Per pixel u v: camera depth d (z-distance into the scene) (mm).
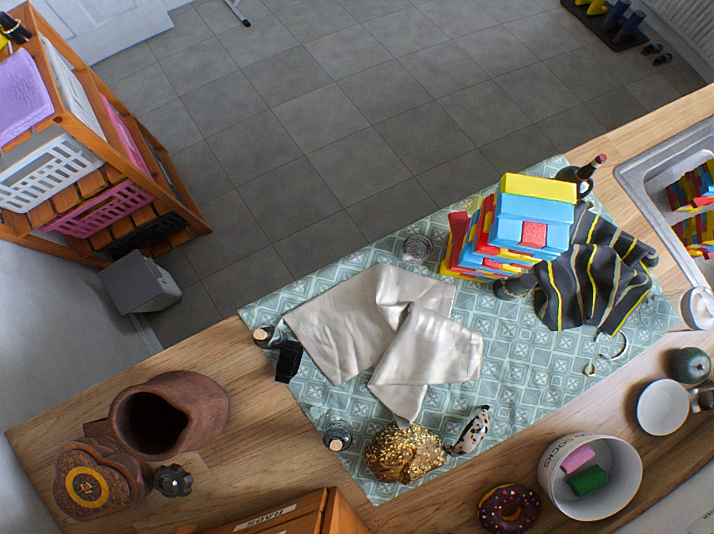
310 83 1744
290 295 654
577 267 654
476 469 604
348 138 1688
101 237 1246
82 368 983
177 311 1550
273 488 598
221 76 1758
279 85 1743
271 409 623
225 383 631
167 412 604
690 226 781
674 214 917
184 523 583
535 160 1672
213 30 1819
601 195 692
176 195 1479
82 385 939
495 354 638
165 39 1813
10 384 703
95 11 1498
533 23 1833
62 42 910
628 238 649
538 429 615
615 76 1773
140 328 1449
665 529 448
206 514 587
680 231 812
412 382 623
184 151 1681
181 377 532
